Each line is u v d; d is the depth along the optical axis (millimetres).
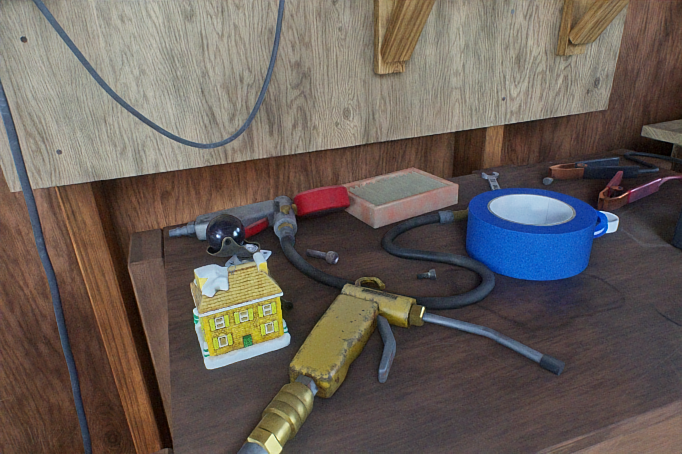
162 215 732
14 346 733
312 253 507
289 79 618
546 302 419
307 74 623
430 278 455
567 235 432
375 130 686
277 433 280
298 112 638
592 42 754
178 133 597
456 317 405
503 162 912
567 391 325
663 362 347
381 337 385
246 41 584
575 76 768
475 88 715
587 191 647
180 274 491
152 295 538
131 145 585
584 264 461
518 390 328
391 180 661
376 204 588
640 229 539
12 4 497
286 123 638
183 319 419
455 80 699
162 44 555
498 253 458
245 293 354
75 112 552
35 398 777
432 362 356
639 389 325
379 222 570
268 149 644
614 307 409
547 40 725
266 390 337
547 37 723
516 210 527
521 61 724
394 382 339
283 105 628
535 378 337
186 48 565
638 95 961
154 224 733
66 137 558
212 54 576
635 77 941
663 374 337
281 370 355
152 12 540
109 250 643
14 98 528
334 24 611
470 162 819
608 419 303
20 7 500
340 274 477
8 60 514
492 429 299
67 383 785
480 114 735
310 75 625
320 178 797
